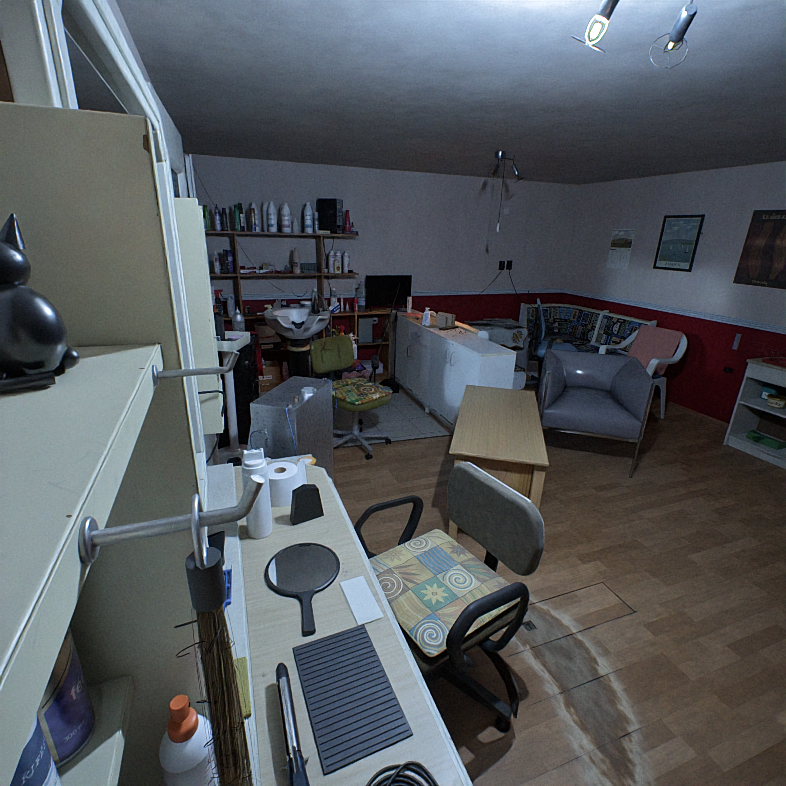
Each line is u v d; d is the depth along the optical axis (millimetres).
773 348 3649
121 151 284
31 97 287
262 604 1034
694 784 1391
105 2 468
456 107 2253
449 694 1641
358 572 1140
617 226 4950
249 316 4337
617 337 4841
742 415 3663
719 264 3981
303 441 2159
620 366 3485
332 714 800
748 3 1194
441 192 4840
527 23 1341
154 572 386
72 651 335
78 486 145
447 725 1538
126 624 393
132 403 216
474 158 3749
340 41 1507
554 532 2557
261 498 1211
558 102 2121
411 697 837
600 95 1999
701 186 4063
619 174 4442
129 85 630
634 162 3722
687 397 4377
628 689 1678
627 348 4718
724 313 3980
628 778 1401
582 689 1673
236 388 3108
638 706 1618
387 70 1765
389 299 4911
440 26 1377
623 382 3211
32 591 104
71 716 336
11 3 270
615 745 1491
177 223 1105
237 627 957
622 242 4907
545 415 3212
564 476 3158
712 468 3328
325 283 4722
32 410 203
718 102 2051
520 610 1323
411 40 1483
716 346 4072
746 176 3715
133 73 634
